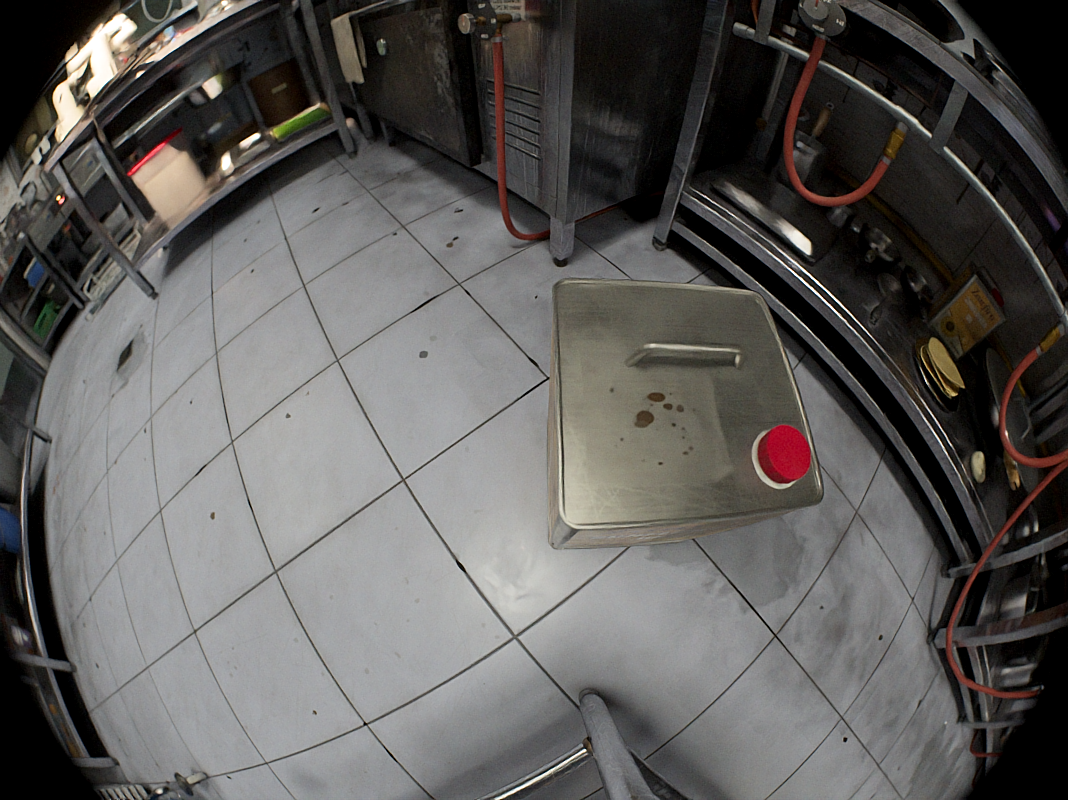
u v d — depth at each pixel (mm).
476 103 617
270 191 1154
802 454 243
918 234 544
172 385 717
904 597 443
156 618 433
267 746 351
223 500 582
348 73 746
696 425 278
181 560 512
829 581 495
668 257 847
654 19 339
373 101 904
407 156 1145
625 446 272
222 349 760
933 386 450
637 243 869
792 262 579
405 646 484
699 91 458
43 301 786
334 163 1191
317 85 1375
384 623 500
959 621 301
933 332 517
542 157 584
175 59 414
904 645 388
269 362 731
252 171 921
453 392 684
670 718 419
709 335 317
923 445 597
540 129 532
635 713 429
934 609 404
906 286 549
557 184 608
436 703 441
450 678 464
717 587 516
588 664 473
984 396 362
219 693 387
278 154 946
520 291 793
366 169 1123
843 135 571
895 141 238
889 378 479
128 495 564
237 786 266
